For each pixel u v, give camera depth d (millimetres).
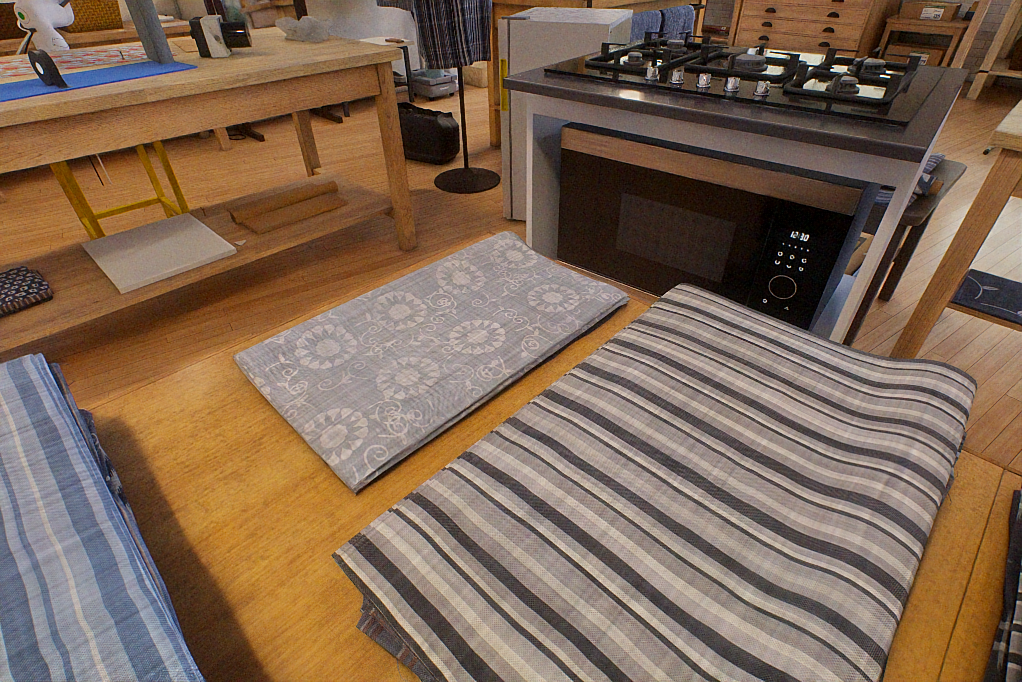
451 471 321
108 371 1717
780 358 398
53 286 1758
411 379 461
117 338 1858
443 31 2430
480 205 2745
